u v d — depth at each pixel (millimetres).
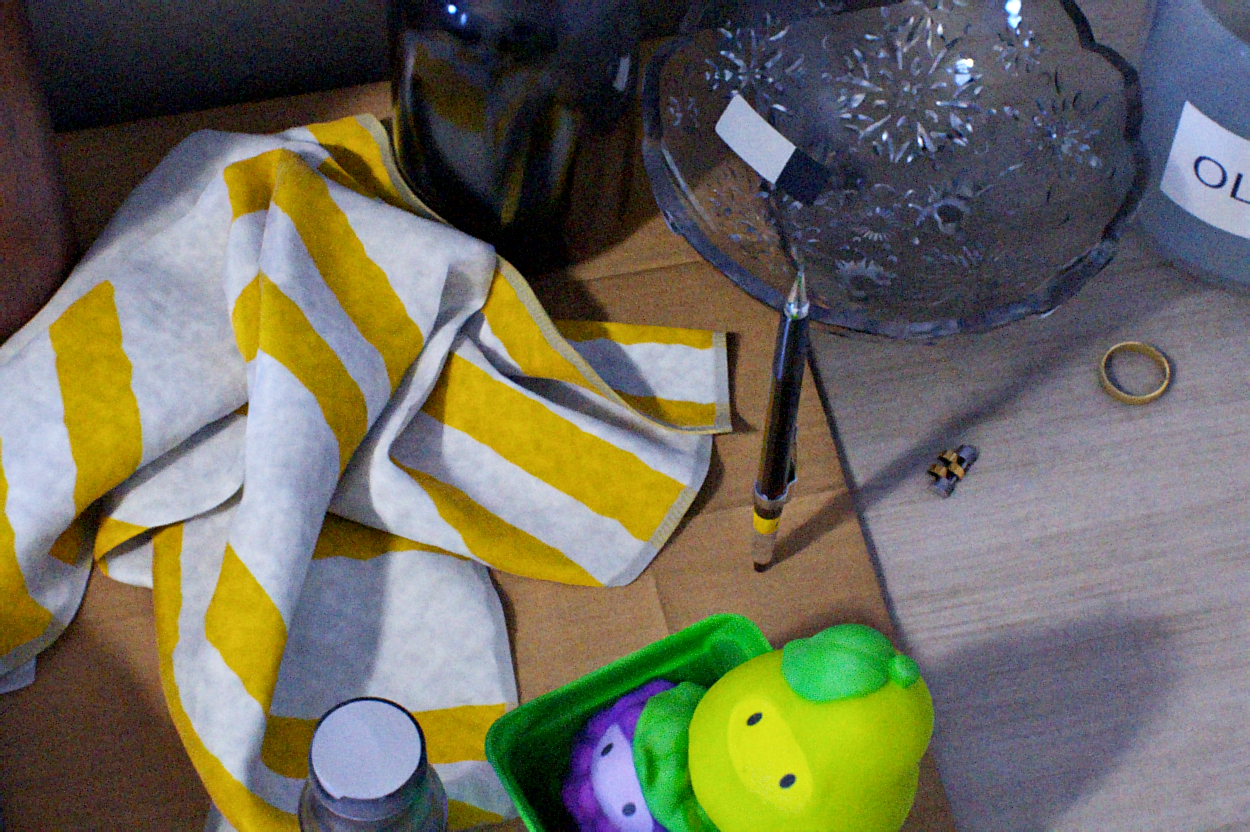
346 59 885
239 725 718
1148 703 774
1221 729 770
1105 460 816
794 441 737
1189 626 787
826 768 645
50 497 756
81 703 759
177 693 735
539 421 790
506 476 794
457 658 765
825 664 646
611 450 789
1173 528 804
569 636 774
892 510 804
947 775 760
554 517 791
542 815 715
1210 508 808
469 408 796
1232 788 761
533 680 767
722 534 793
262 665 723
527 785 719
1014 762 763
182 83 876
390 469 769
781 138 845
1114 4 909
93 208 847
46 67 856
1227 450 819
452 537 772
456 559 781
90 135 862
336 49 880
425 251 798
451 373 801
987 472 812
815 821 648
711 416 809
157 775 748
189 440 789
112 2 840
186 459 784
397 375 792
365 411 773
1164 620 788
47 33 844
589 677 712
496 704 761
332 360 769
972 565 795
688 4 901
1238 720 772
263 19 861
